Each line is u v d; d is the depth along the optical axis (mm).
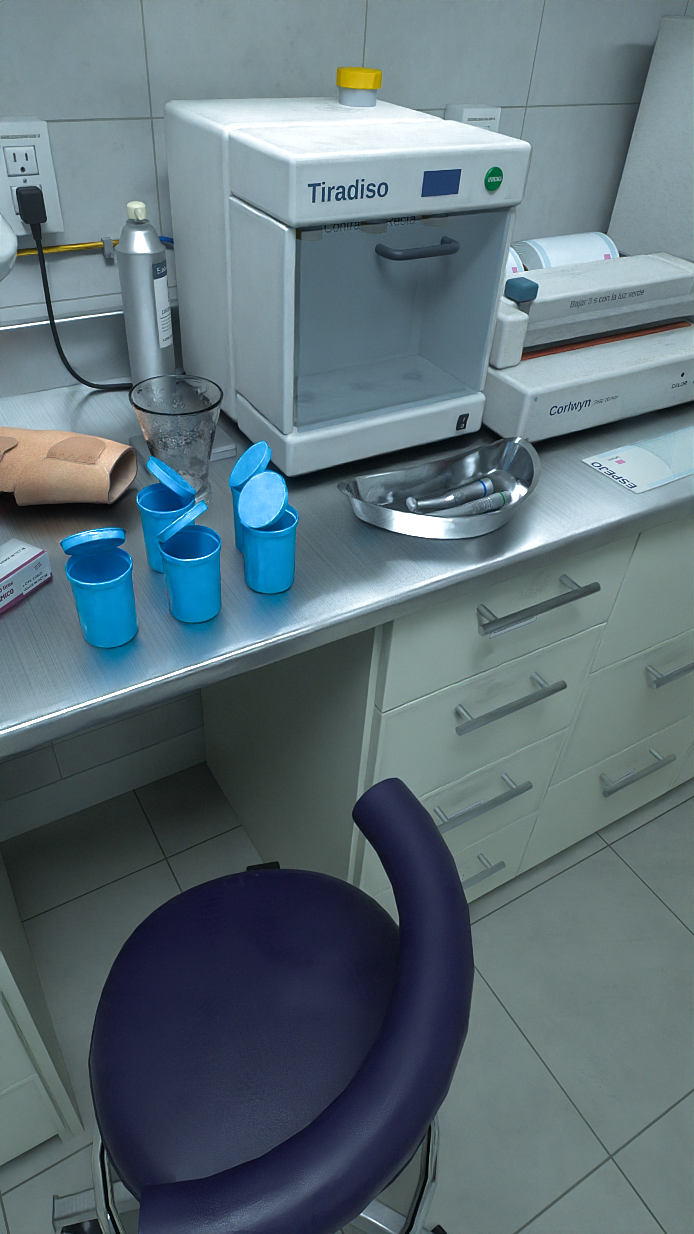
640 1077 1275
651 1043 1316
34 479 801
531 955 1422
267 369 846
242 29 951
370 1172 500
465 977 600
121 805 1622
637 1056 1299
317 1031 768
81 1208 1025
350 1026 774
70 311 1040
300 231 794
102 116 930
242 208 786
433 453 971
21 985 930
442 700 941
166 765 1673
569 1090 1255
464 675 934
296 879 898
